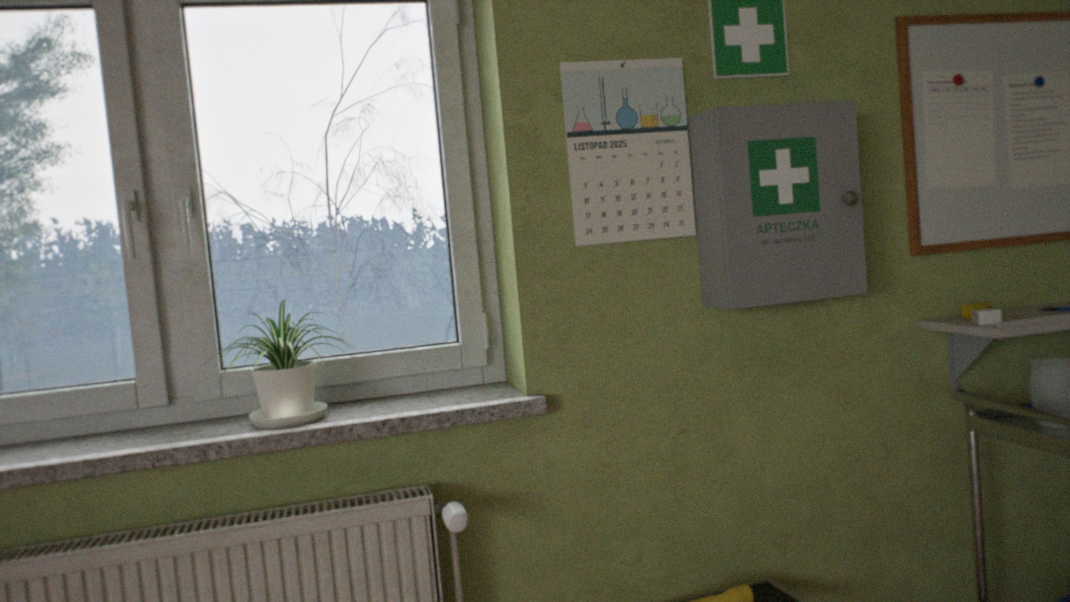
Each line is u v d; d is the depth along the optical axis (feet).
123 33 6.208
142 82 6.316
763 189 6.210
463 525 5.641
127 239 6.106
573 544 6.482
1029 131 7.283
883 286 7.050
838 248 6.375
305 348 6.155
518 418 6.345
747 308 6.762
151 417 6.410
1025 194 7.299
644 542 6.620
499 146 6.427
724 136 6.124
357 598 5.709
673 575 6.688
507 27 6.225
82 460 5.497
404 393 6.858
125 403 6.297
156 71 6.336
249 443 5.737
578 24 6.352
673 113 6.531
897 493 7.150
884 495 7.121
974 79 7.135
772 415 6.847
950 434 7.255
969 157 7.149
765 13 6.692
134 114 6.246
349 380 6.679
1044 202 7.348
